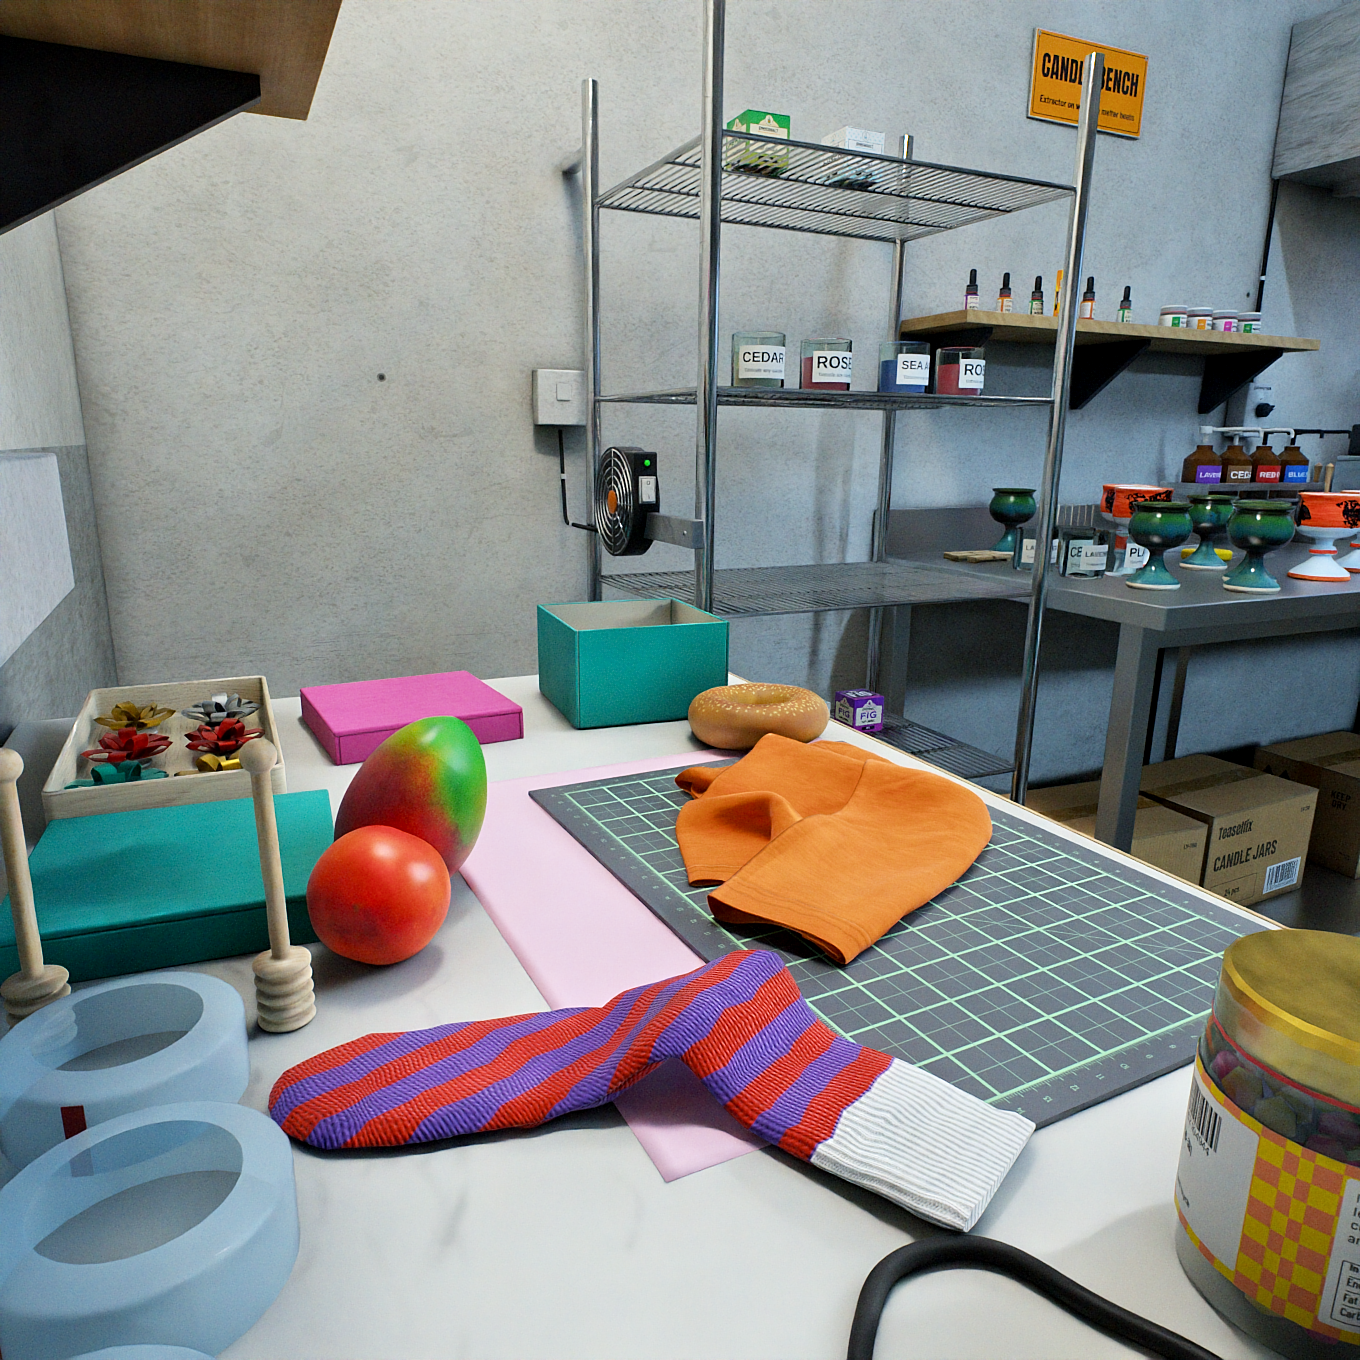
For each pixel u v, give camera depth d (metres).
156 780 0.531
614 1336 0.238
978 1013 0.369
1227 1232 0.241
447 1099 0.309
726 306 1.686
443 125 1.433
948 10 1.736
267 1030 0.356
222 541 1.435
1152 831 1.744
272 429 1.429
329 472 1.475
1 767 0.320
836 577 1.593
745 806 0.523
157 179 1.302
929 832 0.507
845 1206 0.279
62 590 0.675
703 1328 0.240
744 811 0.524
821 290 1.756
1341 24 1.997
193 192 1.322
